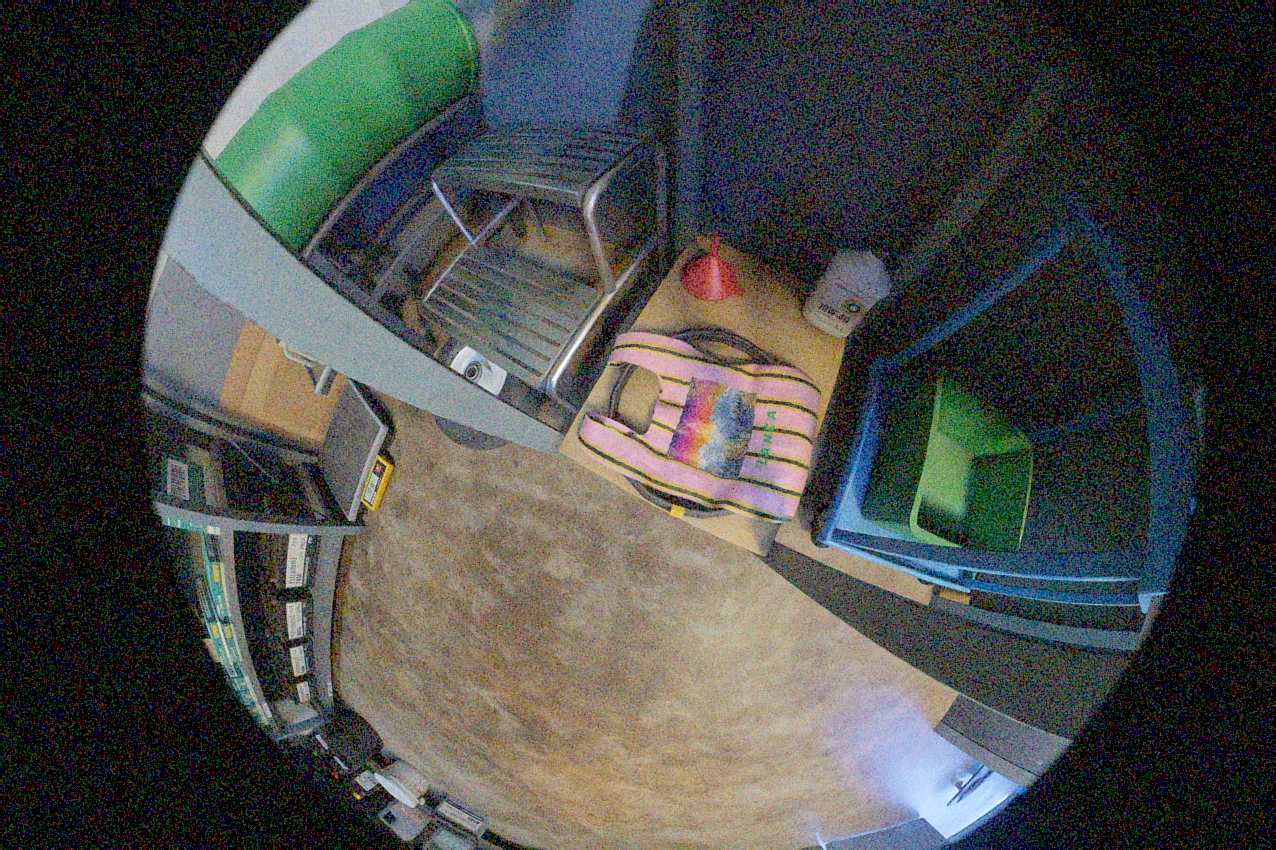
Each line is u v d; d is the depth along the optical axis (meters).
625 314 0.769
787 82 0.263
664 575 0.582
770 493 0.421
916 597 0.535
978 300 0.281
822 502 0.630
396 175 0.528
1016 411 0.483
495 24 0.215
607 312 0.771
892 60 0.151
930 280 0.424
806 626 0.536
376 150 0.272
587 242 0.850
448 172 0.375
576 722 0.436
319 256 0.279
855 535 0.384
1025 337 0.336
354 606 0.459
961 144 0.191
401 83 0.194
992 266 0.303
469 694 0.429
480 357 0.645
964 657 0.067
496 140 0.402
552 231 0.870
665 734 0.434
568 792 0.308
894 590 0.549
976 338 0.442
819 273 0.586
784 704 0.460
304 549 0.350
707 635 0.537
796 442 0.444
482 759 0.321
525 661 0.493
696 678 0.498
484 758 0.325
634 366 0.511
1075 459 0.262
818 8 0.131
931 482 0.496
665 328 0.555
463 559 0.569
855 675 0.474
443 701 0.400
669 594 0.569
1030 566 0.094
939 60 0.107
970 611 0.371
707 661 0.514
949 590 0.528
